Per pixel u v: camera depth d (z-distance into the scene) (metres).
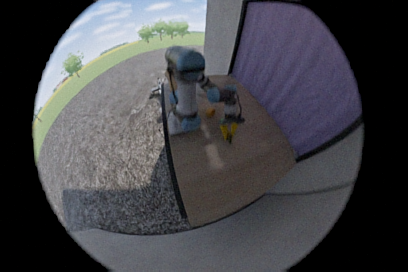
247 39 0.588
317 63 0.173
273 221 0.385
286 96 0.484
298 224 0.190
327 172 0.233
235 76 1.017
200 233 0.631
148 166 1.181
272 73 0.533
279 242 0.166
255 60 0.632
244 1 0.268
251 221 0.550
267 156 0.485
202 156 0.485
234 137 0.556
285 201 0.528
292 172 0.586
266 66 0.559
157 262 0.209
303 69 0.279
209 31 1.200
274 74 0.522
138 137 1.430
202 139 0.542
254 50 0.587
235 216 0.784
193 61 0.178
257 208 0.730
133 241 0.436
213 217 0.314
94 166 1.021
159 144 1.384
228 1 0.456
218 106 0.705
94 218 0.509
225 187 0.397
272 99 0.628
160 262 0.214
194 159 0.474
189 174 0.430
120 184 0.969
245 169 0.446
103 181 0.926
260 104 0.767
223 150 0.507
